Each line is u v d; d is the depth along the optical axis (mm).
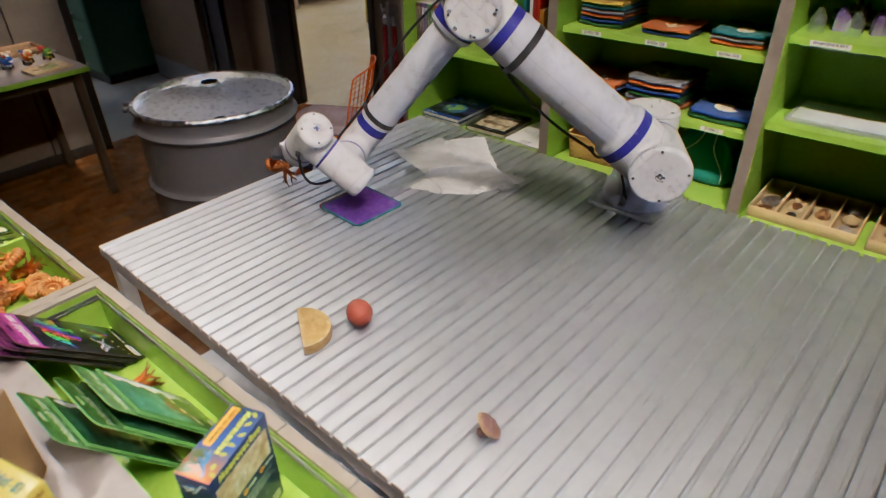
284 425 993
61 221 3403
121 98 5104
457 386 1254
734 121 2345
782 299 1467
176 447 1099
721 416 1174
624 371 1279
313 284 1559
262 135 2354
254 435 902
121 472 902
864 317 1406
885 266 1571
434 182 2014
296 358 1333
